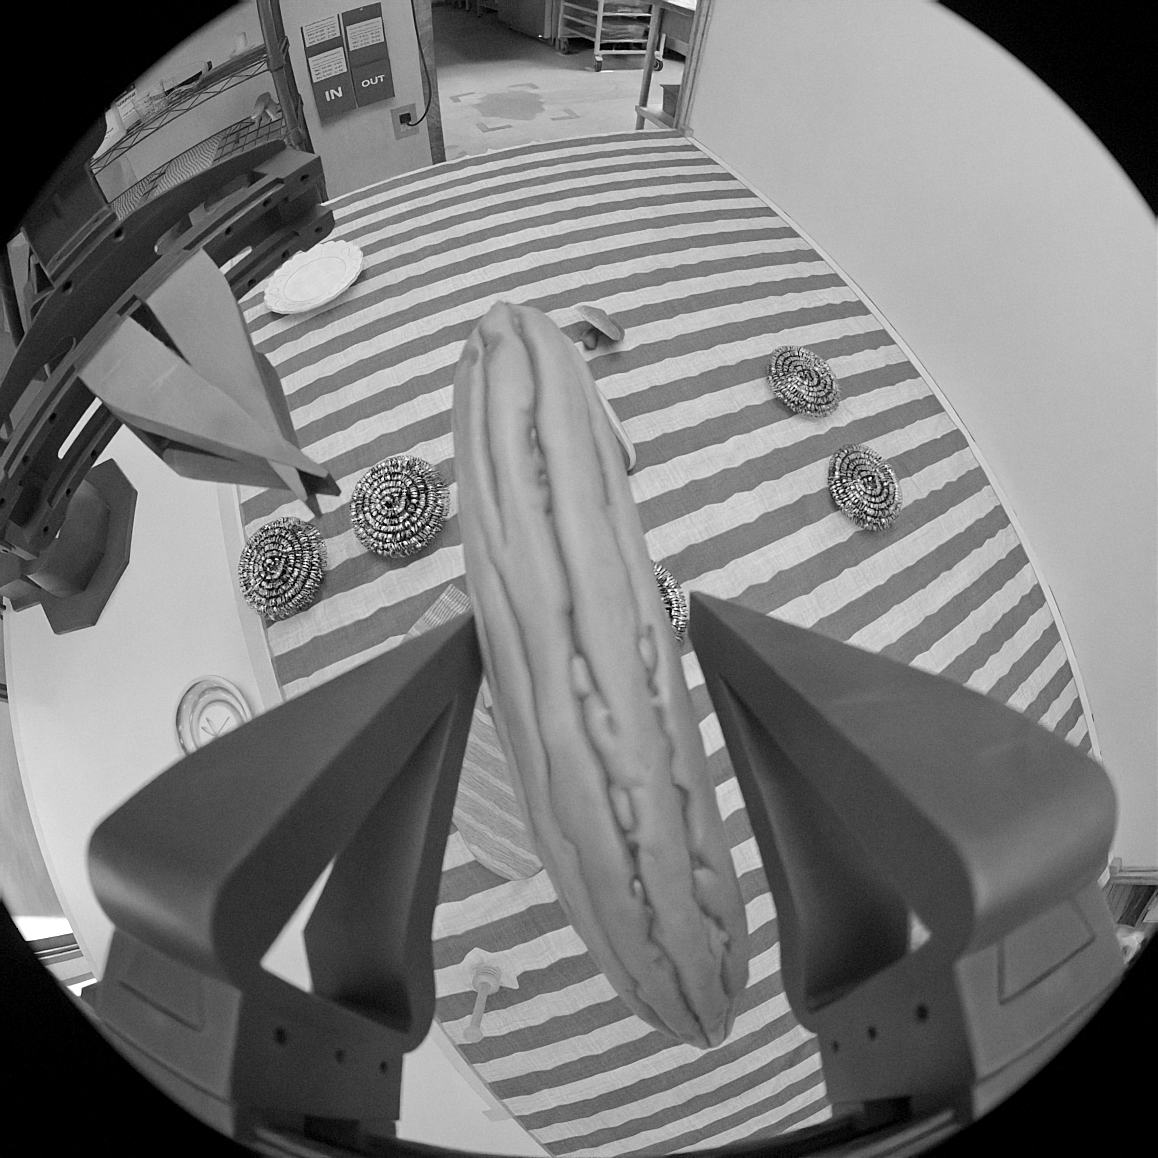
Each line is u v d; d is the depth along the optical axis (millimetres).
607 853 76
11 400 71
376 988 52
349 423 454
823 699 50
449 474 443
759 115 520
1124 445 293
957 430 503
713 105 580
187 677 373
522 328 102
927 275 454
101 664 364
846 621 425
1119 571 342
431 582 414
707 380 491
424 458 446
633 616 85
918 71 260
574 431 93
